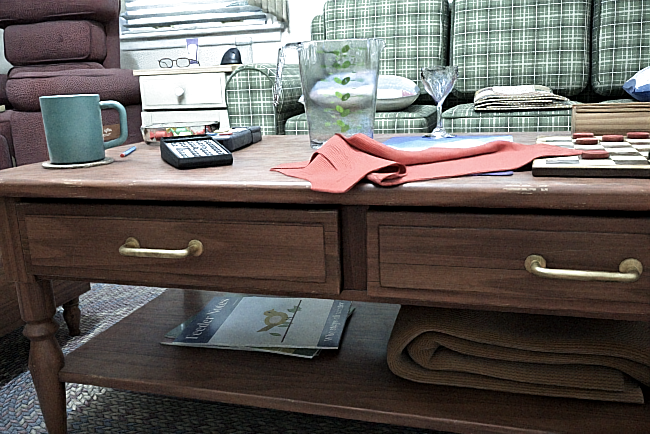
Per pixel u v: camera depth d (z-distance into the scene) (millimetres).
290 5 2846
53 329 888
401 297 678
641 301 602
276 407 801
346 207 693
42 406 908
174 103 2284
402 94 1965
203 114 2263
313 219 688
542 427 708
